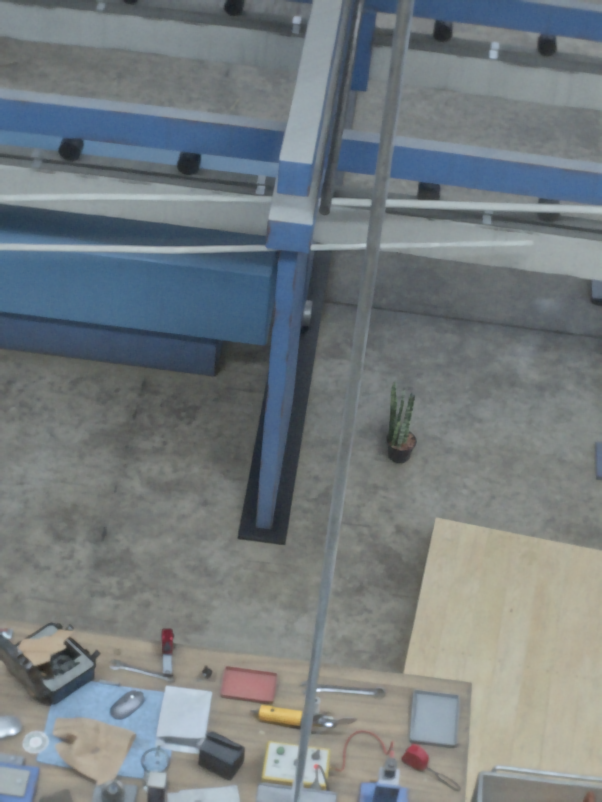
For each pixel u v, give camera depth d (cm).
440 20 635.5
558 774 446.1
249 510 607.7
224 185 566.3
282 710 436.4
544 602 573.5
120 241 621.2
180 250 537.5
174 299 626.9
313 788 389.7
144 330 647.0
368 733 438.3
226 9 638.3
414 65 645.7
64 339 655.3
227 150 552.3
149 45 652.7
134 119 547.4
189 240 624.6
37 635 445.7
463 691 450.7
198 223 574.9
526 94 649.2
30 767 419.8
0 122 554.1
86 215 631.1
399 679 452.1
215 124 545.2
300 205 499.0
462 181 550.5
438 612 566.8
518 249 567.0
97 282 625.1
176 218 574.4
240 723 437.5
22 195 537.6
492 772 439.0
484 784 442.2
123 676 445.6
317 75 510.8
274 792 383.7
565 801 444.2
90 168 567.8
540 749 528.3
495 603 571.6
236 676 448.3
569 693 545.6
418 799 424.3
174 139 551.5
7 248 539.3
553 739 531.6
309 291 700.4
